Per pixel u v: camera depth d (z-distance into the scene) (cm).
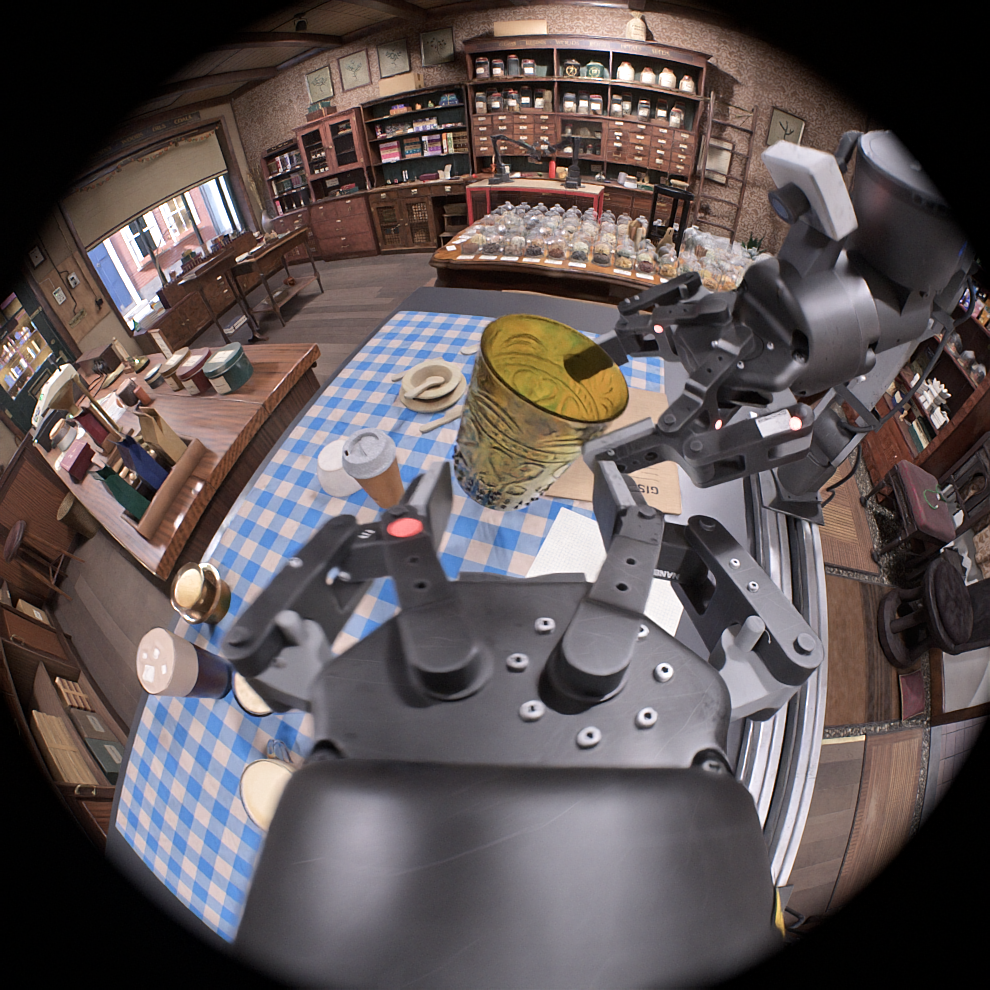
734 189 214.2
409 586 7.2
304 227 243.0
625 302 19.3
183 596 38.4
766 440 11.2
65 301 135.3
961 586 69.3
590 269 130.8
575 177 208.3
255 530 52.0
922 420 112.9
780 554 42.0
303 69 161.8
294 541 50.7
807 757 26.3
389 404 66.2
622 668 5.1
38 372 132.3
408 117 227.6
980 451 69.8
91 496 58.0
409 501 12.3
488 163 267.5
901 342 9.4
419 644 5.6
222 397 72.2
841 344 10.0
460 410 63.1
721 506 51.0
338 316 270.8
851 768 75.2
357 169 285.7
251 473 72.0
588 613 6.1
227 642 6.1
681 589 10.0
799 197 7.4
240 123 210.6
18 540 83.7
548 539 49.5
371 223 320.2
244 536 51.4
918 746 65.3
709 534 9.1
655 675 5.7
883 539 133.8
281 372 74.6
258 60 115.9
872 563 126.5
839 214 6.6
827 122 104.4
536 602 7.6
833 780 75.2
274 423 76.0
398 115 217.9
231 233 287.4
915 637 93.6
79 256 128.4
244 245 308.7
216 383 69.0
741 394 14.0
